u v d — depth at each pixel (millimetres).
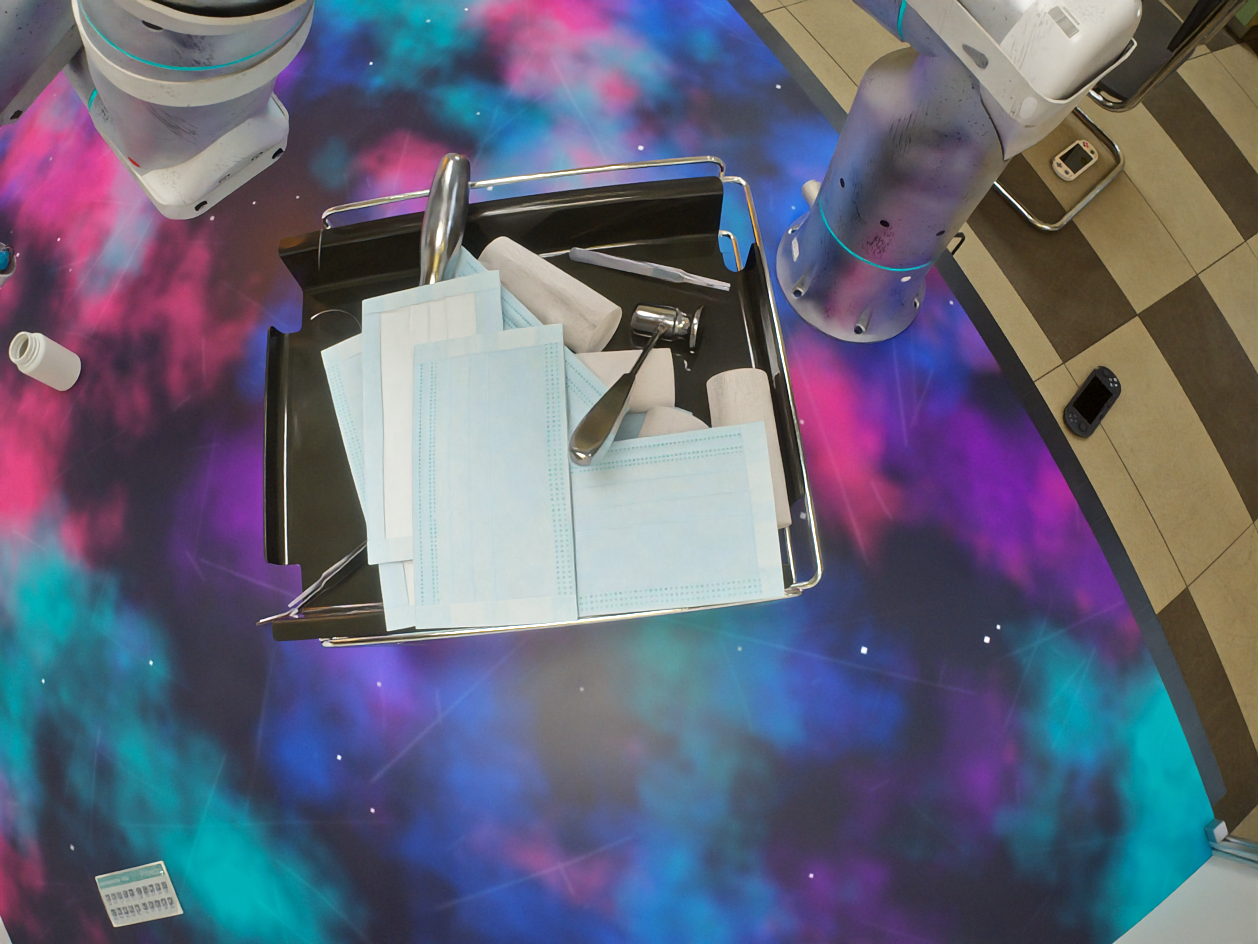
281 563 464
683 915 565
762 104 749
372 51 778
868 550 637
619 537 397
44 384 685
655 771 595
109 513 649
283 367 497
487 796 591
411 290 445
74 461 663
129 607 627
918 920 558
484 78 762
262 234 719
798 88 755
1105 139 1616
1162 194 1596
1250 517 1391
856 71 1666
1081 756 588
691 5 788
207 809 583
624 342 499
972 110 369
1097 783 581
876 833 579
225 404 674
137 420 672
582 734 603
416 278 513
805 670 613
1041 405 670
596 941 560
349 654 619
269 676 614
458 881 572
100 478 658
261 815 583
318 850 577
